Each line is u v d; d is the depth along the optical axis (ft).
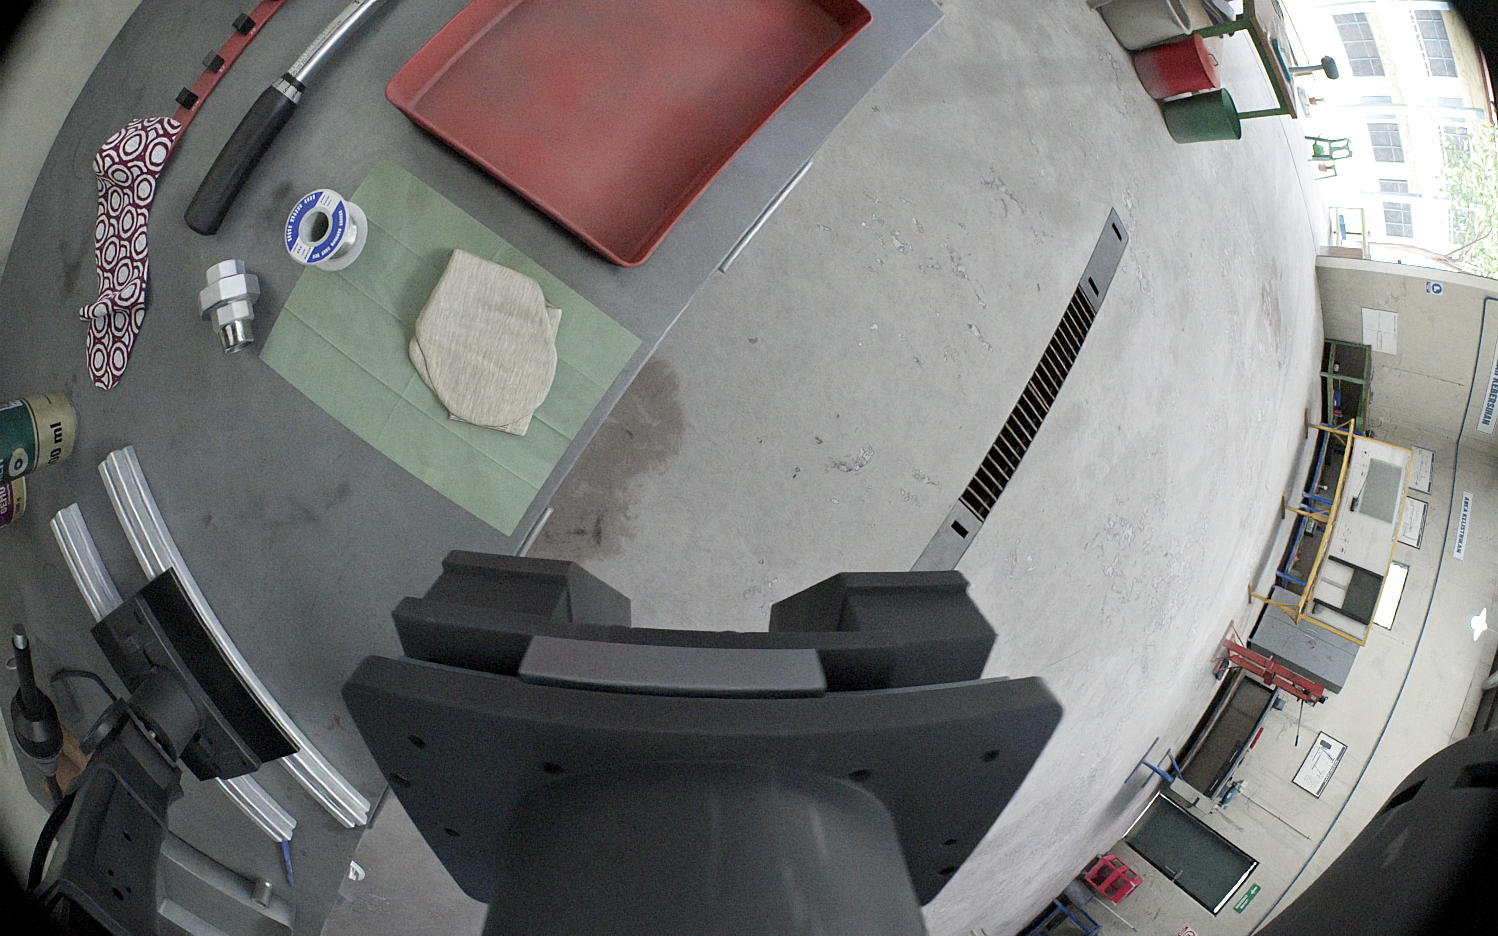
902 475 4.907
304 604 0.971
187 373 0.748
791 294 4.146
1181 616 8.992
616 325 1.112
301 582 0.961
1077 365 5.535
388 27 0.737
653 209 1.068
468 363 1.001
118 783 0.289
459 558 0.281
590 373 1.116
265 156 0.713
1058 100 4.682
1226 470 8.388
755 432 4.307
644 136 1.018
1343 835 5.520
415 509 1.042
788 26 1.045
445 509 1.068
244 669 0.892
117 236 0.543
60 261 0.436
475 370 1.008
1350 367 12.035
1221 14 4.707
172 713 0.624
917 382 4.738
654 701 0.190
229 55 0.554
